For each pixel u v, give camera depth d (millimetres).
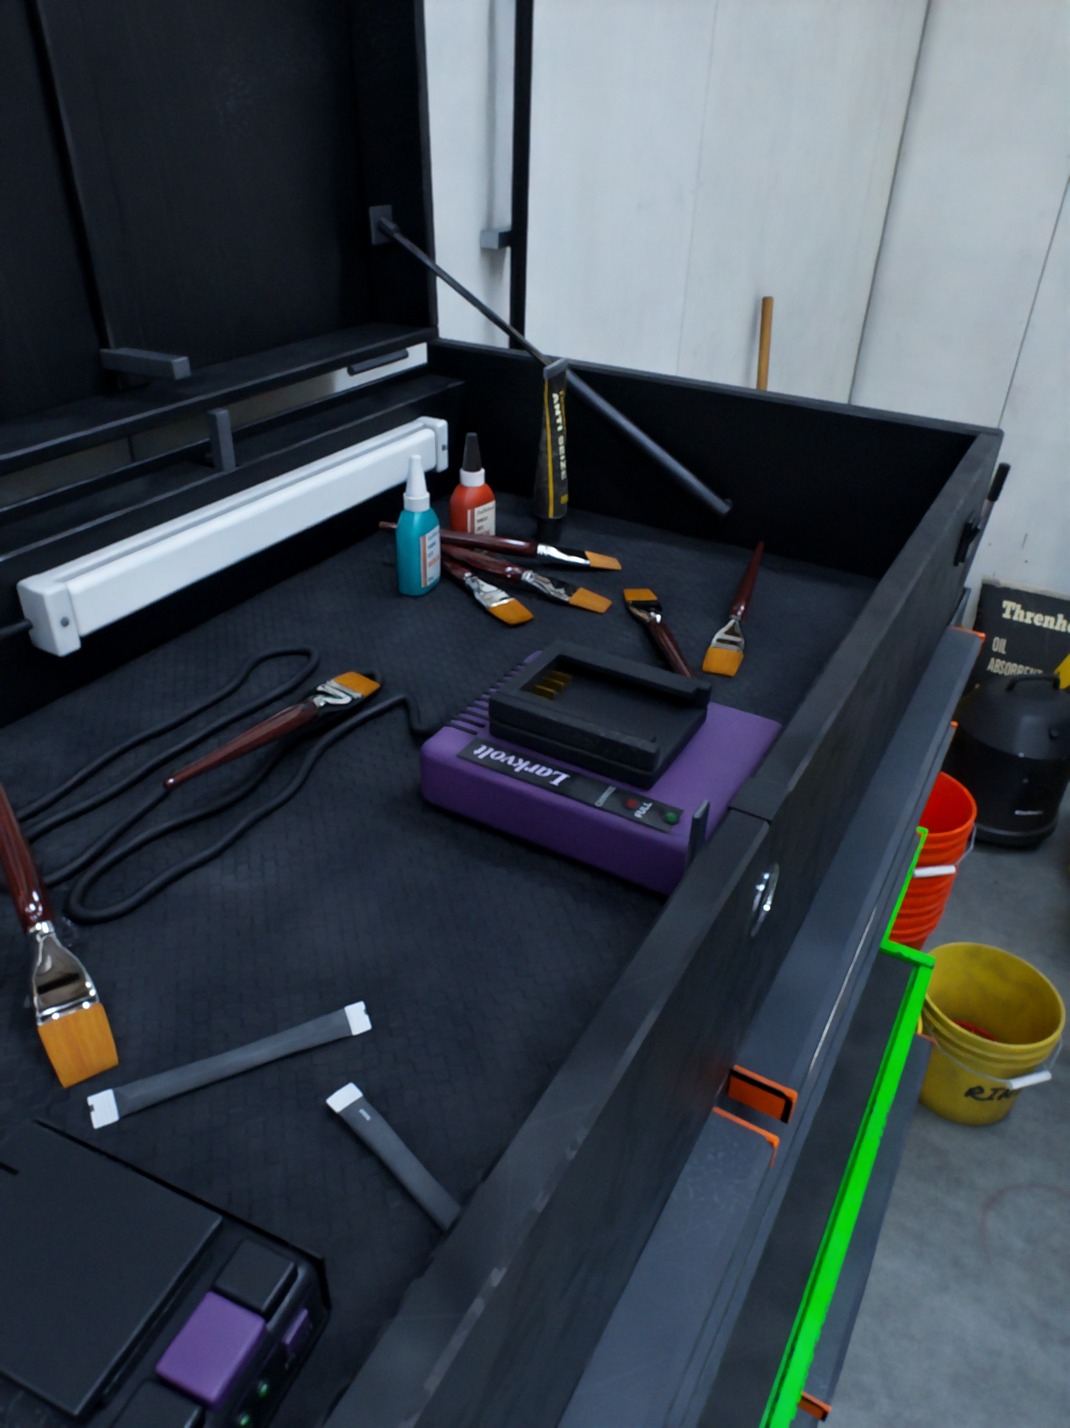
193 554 672
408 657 699
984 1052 1944
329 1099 394
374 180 905
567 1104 248
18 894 439
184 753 594
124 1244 297
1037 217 2674
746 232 1923
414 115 859
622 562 846
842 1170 824
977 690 2787
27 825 534
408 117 862
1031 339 2810
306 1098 398
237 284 819
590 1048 262
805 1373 693
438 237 1104
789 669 700
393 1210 360
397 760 594
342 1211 359
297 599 770
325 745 597
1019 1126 2091
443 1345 200
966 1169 2004
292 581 796
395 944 469
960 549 692
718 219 1784
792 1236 776
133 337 735
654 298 1645
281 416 803
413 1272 341
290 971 453
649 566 840
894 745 668
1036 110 2572
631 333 1608
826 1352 769
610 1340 348
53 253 676
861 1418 1625
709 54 1558
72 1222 302
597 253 1431
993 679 2788
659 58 1422
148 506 660
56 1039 407
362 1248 348
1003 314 2816
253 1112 392
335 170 881
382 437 845
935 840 2080
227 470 722
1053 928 2589
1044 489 2969
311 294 895
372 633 727
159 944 465
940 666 761
